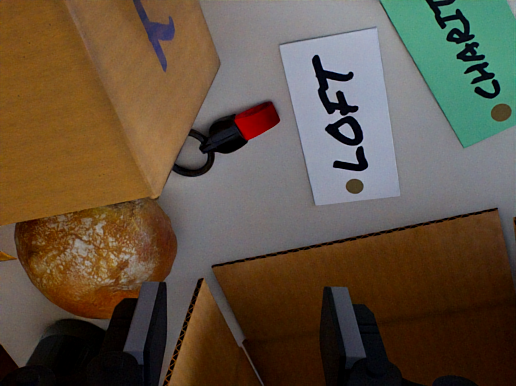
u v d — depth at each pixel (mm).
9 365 625
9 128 245
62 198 261
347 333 175
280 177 400
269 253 435
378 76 352
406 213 402
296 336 470
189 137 393
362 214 407
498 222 392
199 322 419
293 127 379
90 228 382
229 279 449
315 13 339
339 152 382
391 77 353
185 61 307
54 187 258
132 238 389
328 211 409
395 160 380
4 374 616
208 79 335
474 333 443
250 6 342
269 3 340
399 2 328
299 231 421
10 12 219
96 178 253
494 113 354
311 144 382
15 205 267
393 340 458
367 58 347
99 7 234
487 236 398
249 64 361
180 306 476
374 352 174
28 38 223
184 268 454
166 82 281
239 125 375
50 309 498
